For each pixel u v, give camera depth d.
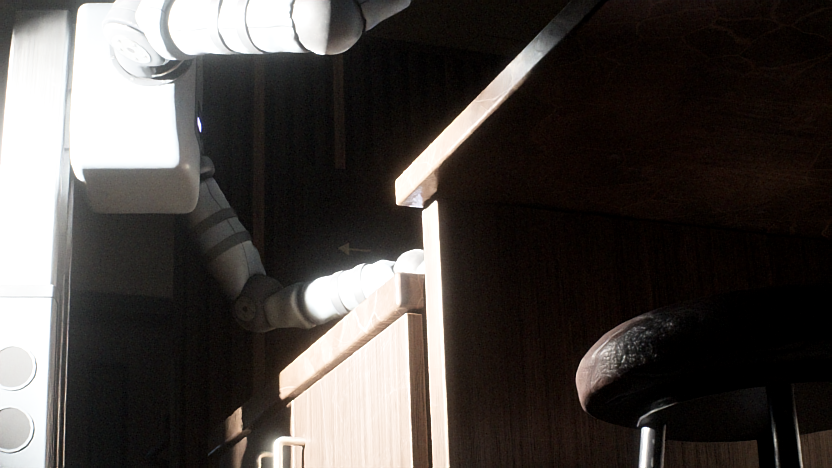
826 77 1.180
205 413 3.246
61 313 1.650
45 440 1.559
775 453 1.041
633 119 1.255
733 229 1.552
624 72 1.163
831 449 1.498
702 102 1.224
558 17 1.117
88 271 5.688
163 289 5.783
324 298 1.856
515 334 1.401
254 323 1.909
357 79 3.671
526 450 1.361
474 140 1.290
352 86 3.660
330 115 3.636
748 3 1.052
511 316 1.406
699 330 1.046
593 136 1.290
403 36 5.046
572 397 1.400
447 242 1.408
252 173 3.475
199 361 3.284
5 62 5.095
